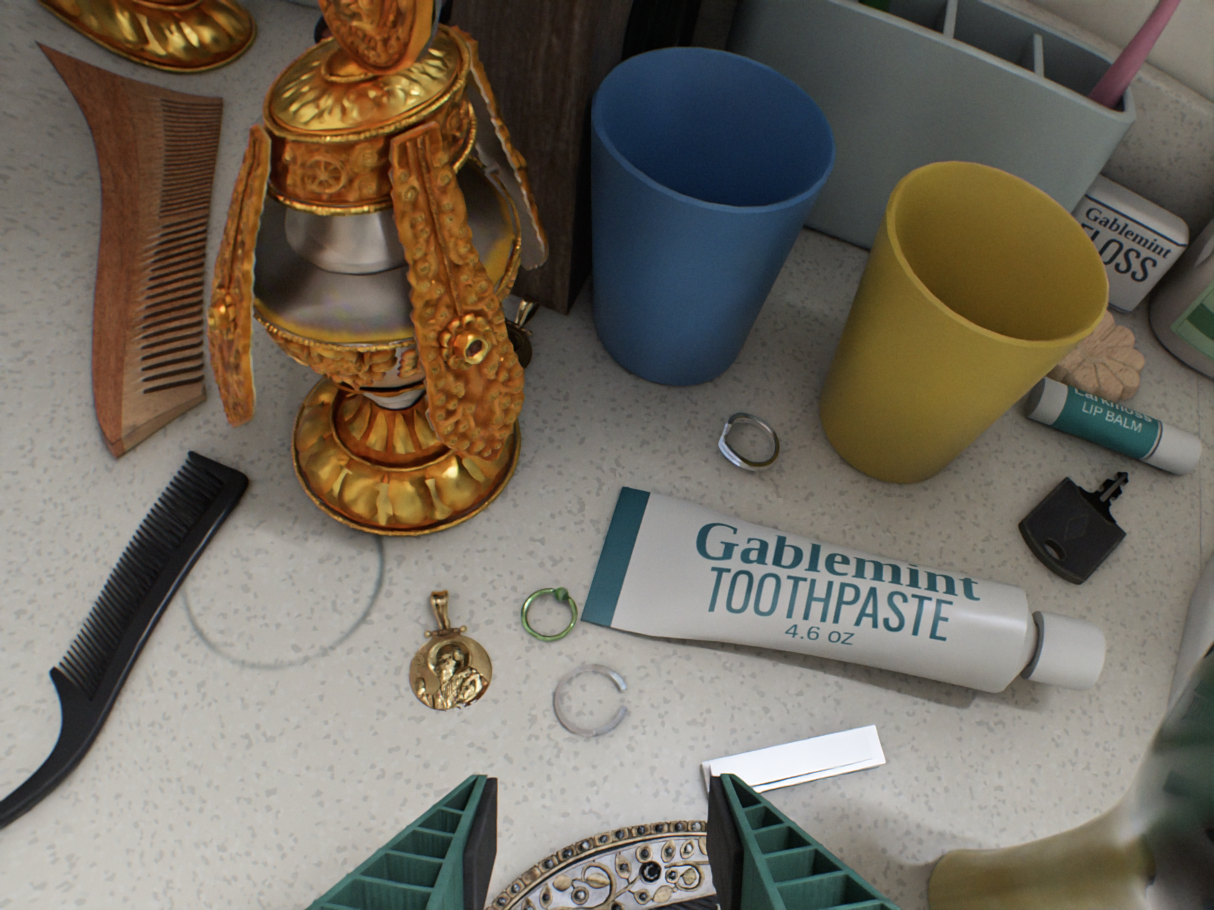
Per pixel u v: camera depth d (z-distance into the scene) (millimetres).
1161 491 330
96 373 229
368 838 213
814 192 227
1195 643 294
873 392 262
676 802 236
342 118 138
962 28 296
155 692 210
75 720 193
